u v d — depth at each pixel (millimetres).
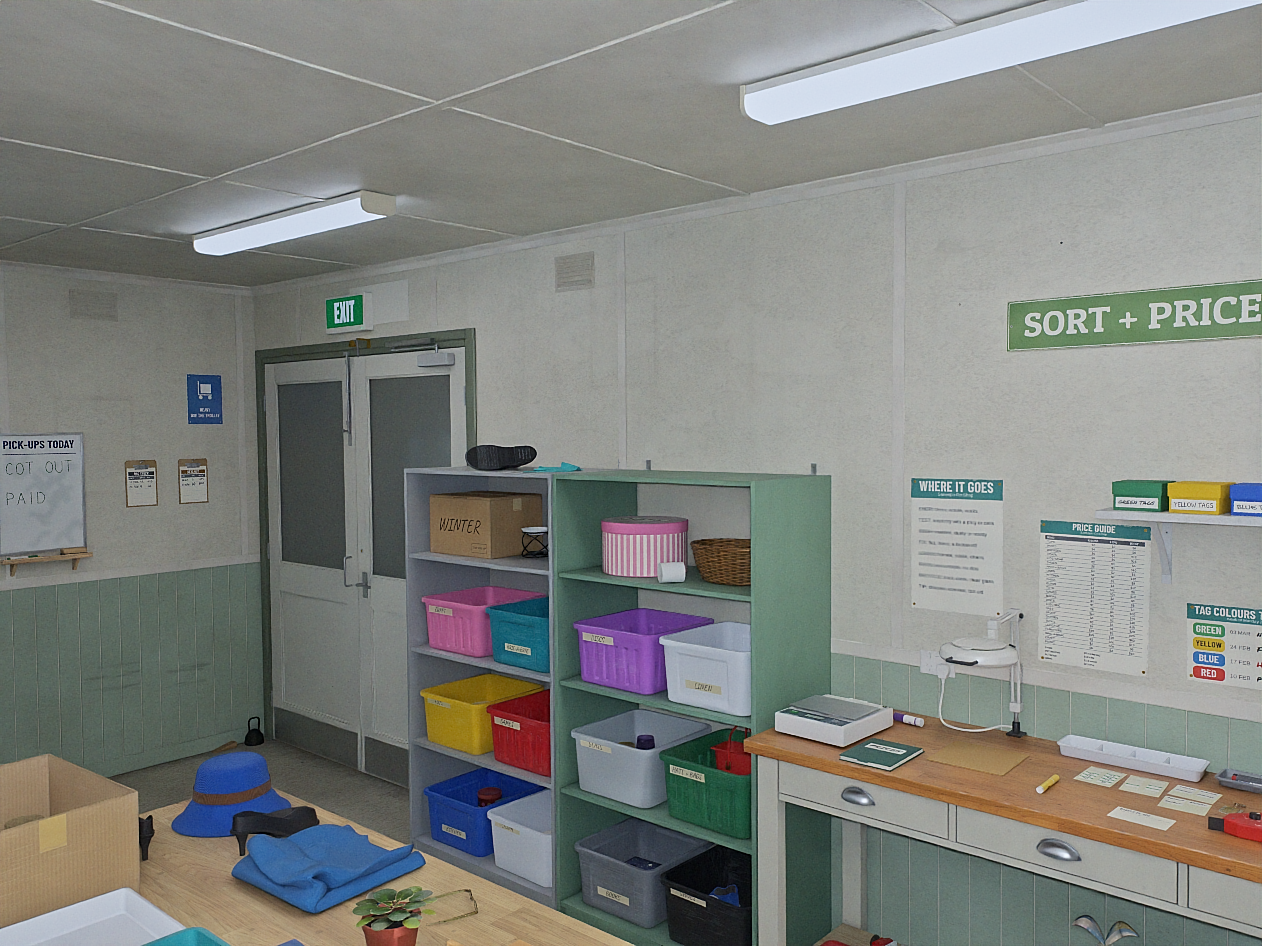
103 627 5375
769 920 3029
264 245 4558
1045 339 2978
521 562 4009
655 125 2777
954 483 3184
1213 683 2739
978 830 2596
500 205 3758
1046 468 3000
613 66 2323
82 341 5264
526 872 3950
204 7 1998
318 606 5657
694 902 3393
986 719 3149
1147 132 2780
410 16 2039
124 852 2113
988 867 3167
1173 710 2803
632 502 4024
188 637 5713
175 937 1754
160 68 2333
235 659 5924
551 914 2037
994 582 3115
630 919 3609
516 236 4329
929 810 2681
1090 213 2892
